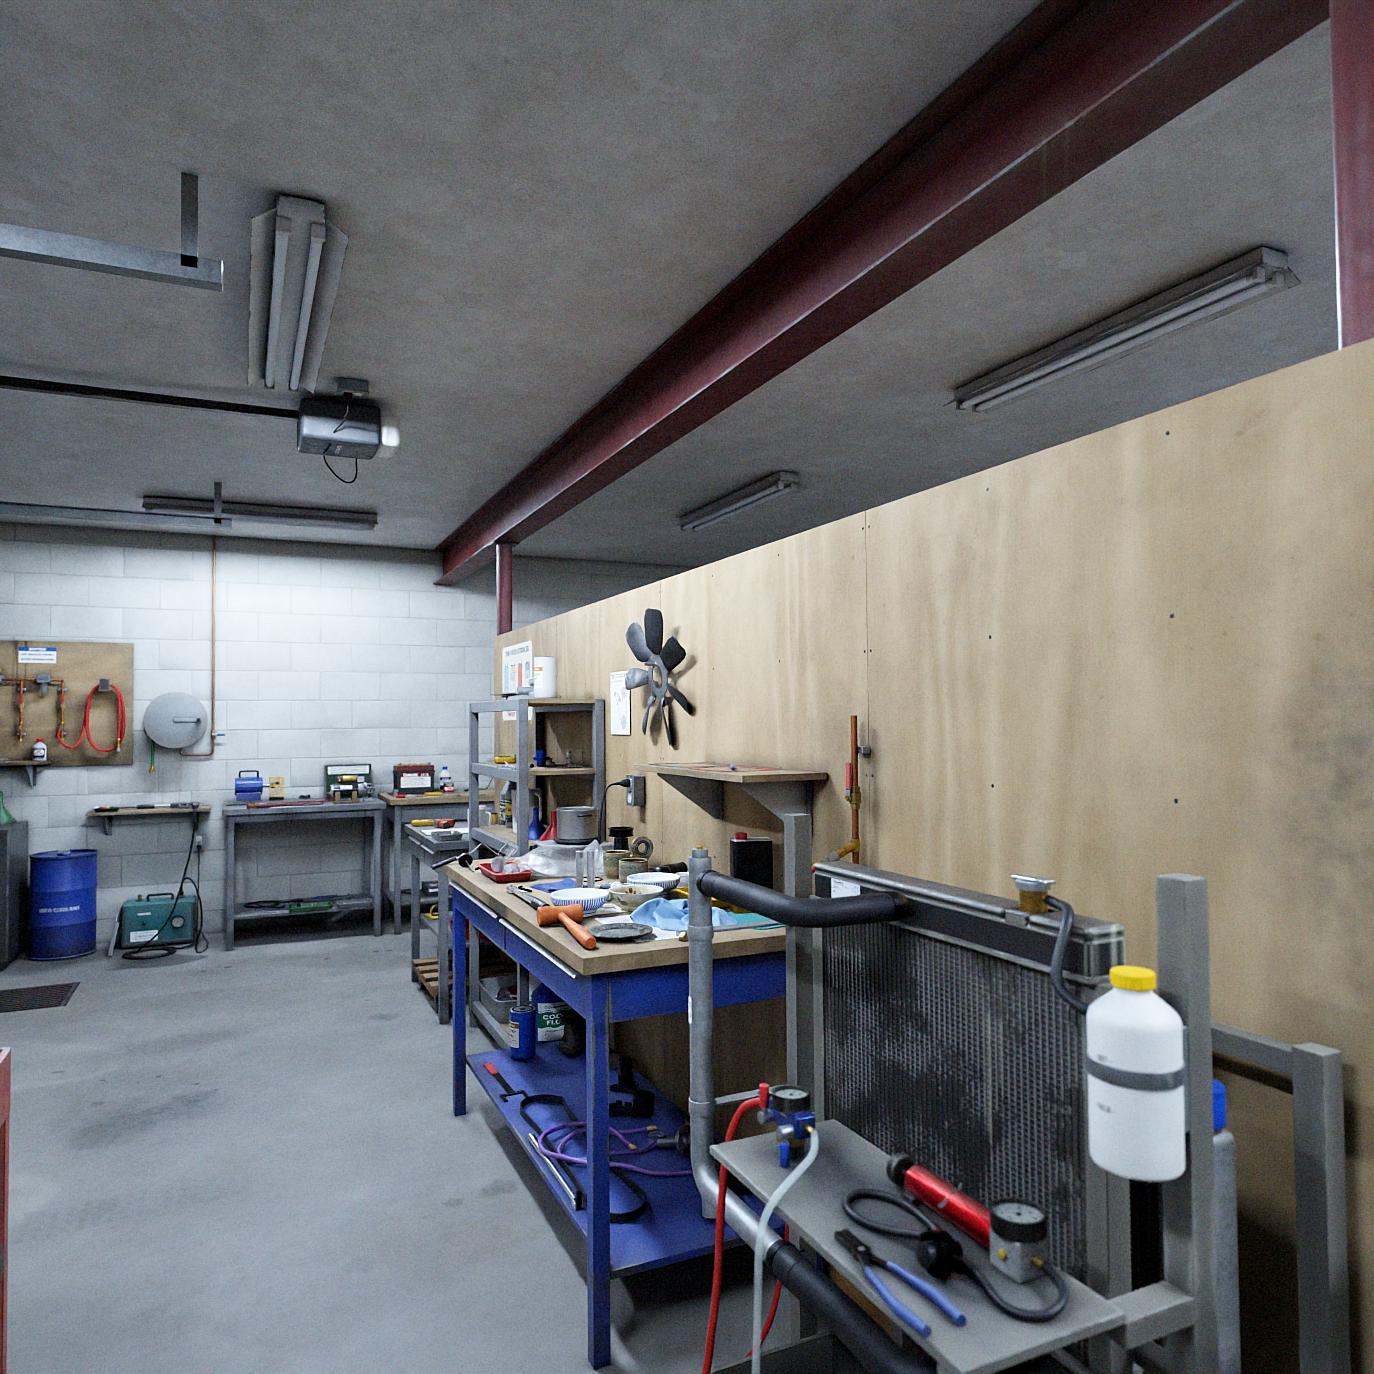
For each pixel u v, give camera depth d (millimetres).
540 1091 3170
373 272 2768
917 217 2174
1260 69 1930
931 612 2051
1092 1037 1115
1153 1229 1329
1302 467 1335
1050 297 2971
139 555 6425
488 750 7365
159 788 6433
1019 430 4348
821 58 1887
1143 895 1567
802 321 2501
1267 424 1381
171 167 2237
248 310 3015
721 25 1795
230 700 6631
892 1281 1136
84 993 5093
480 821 4641
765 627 2700
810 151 2196
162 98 1990
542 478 4870
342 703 6933
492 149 2177
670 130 2113
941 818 2019
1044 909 1358
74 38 1814
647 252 2663
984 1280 1118
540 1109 3023
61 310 3004
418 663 7164
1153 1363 1206
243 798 6372
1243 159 2242
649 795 3458
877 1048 1671
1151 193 2384
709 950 1843
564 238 2582
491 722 7380
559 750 4435
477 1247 2601
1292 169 2284
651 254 2675
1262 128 2124
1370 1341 1250
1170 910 1150
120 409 3953
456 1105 3469
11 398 3808
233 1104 3592
